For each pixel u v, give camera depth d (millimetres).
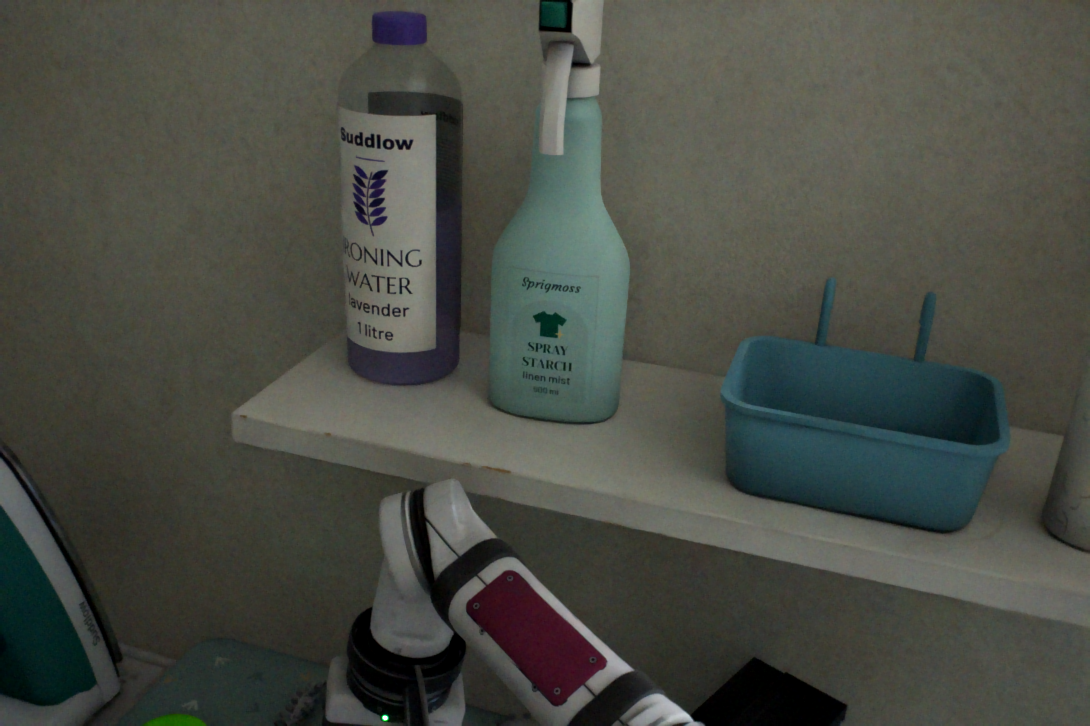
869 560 578
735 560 829
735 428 600
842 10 647
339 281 843
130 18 808
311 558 975
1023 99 635
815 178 692
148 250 892
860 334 725
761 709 734
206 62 803
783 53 668
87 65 838
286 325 878
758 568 825
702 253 738
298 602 1003
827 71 664
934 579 570
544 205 641
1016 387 705
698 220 729
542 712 494
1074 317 675
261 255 857
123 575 1067
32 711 894
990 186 660
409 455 651
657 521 612
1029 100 634
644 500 610
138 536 1037
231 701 932
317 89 782
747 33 670
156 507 1013
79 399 988
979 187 663
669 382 754
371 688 609
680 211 731
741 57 677
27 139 886
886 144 670
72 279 932
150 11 800
